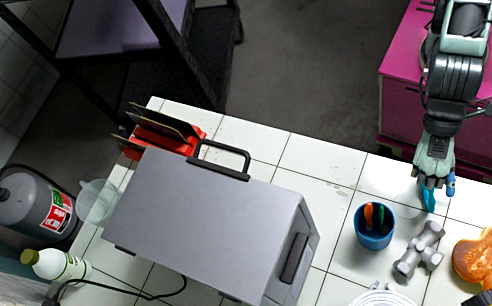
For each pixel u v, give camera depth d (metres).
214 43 2.192
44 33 2.491
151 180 0.831
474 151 1.532
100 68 2.605
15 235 2.261
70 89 2.597
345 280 0.950
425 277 0.912
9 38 2.310
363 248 0.968
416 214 0.969
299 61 2.251
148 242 0.778
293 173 1.086
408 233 0.957
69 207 1.762
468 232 0.926
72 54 1.727
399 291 0.913
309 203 1.044
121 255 1.116
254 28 2.422
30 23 2.397
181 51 1.587
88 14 1.803
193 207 0.784
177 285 1.044
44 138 2.489
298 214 0.752
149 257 0.766
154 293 1.051
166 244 0.768
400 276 0.925
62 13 2.565
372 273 0.942
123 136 2.207
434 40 0.765
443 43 0.734
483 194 0.950
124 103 2.182
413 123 1.565
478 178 1.666
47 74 2.581
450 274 0.902
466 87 0.721
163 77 2.186
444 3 1.131
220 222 0.758
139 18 1.713
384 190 1.010
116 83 2.521
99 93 2.523
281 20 2.396
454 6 0.744
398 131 1.668
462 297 0.879
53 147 2.443
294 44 2.305
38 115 2.577
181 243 0.761
